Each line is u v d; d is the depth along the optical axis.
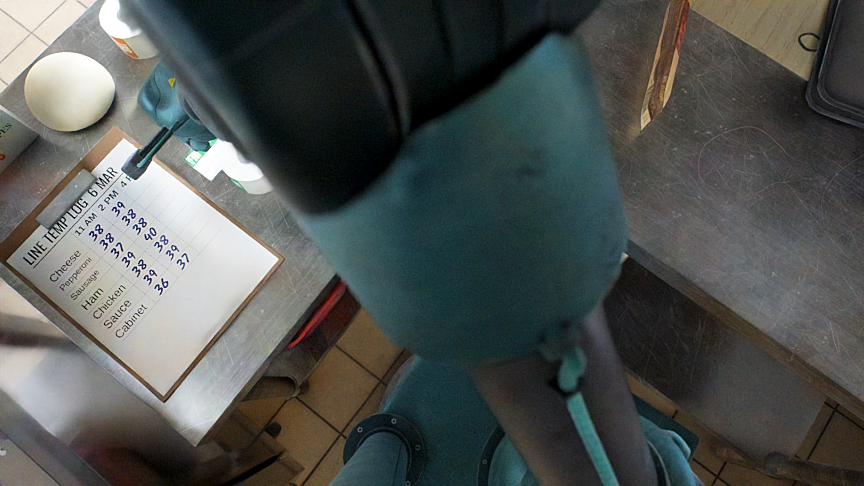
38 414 0.619
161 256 0.735
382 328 0.194
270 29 0.091
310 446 1.382
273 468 1.035
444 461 0.620
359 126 0.111
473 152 0.128
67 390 0.722
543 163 0.139
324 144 0.108
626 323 1.216
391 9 0.100
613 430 0.257
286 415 1.399
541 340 0.173
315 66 0.097
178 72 0.106
